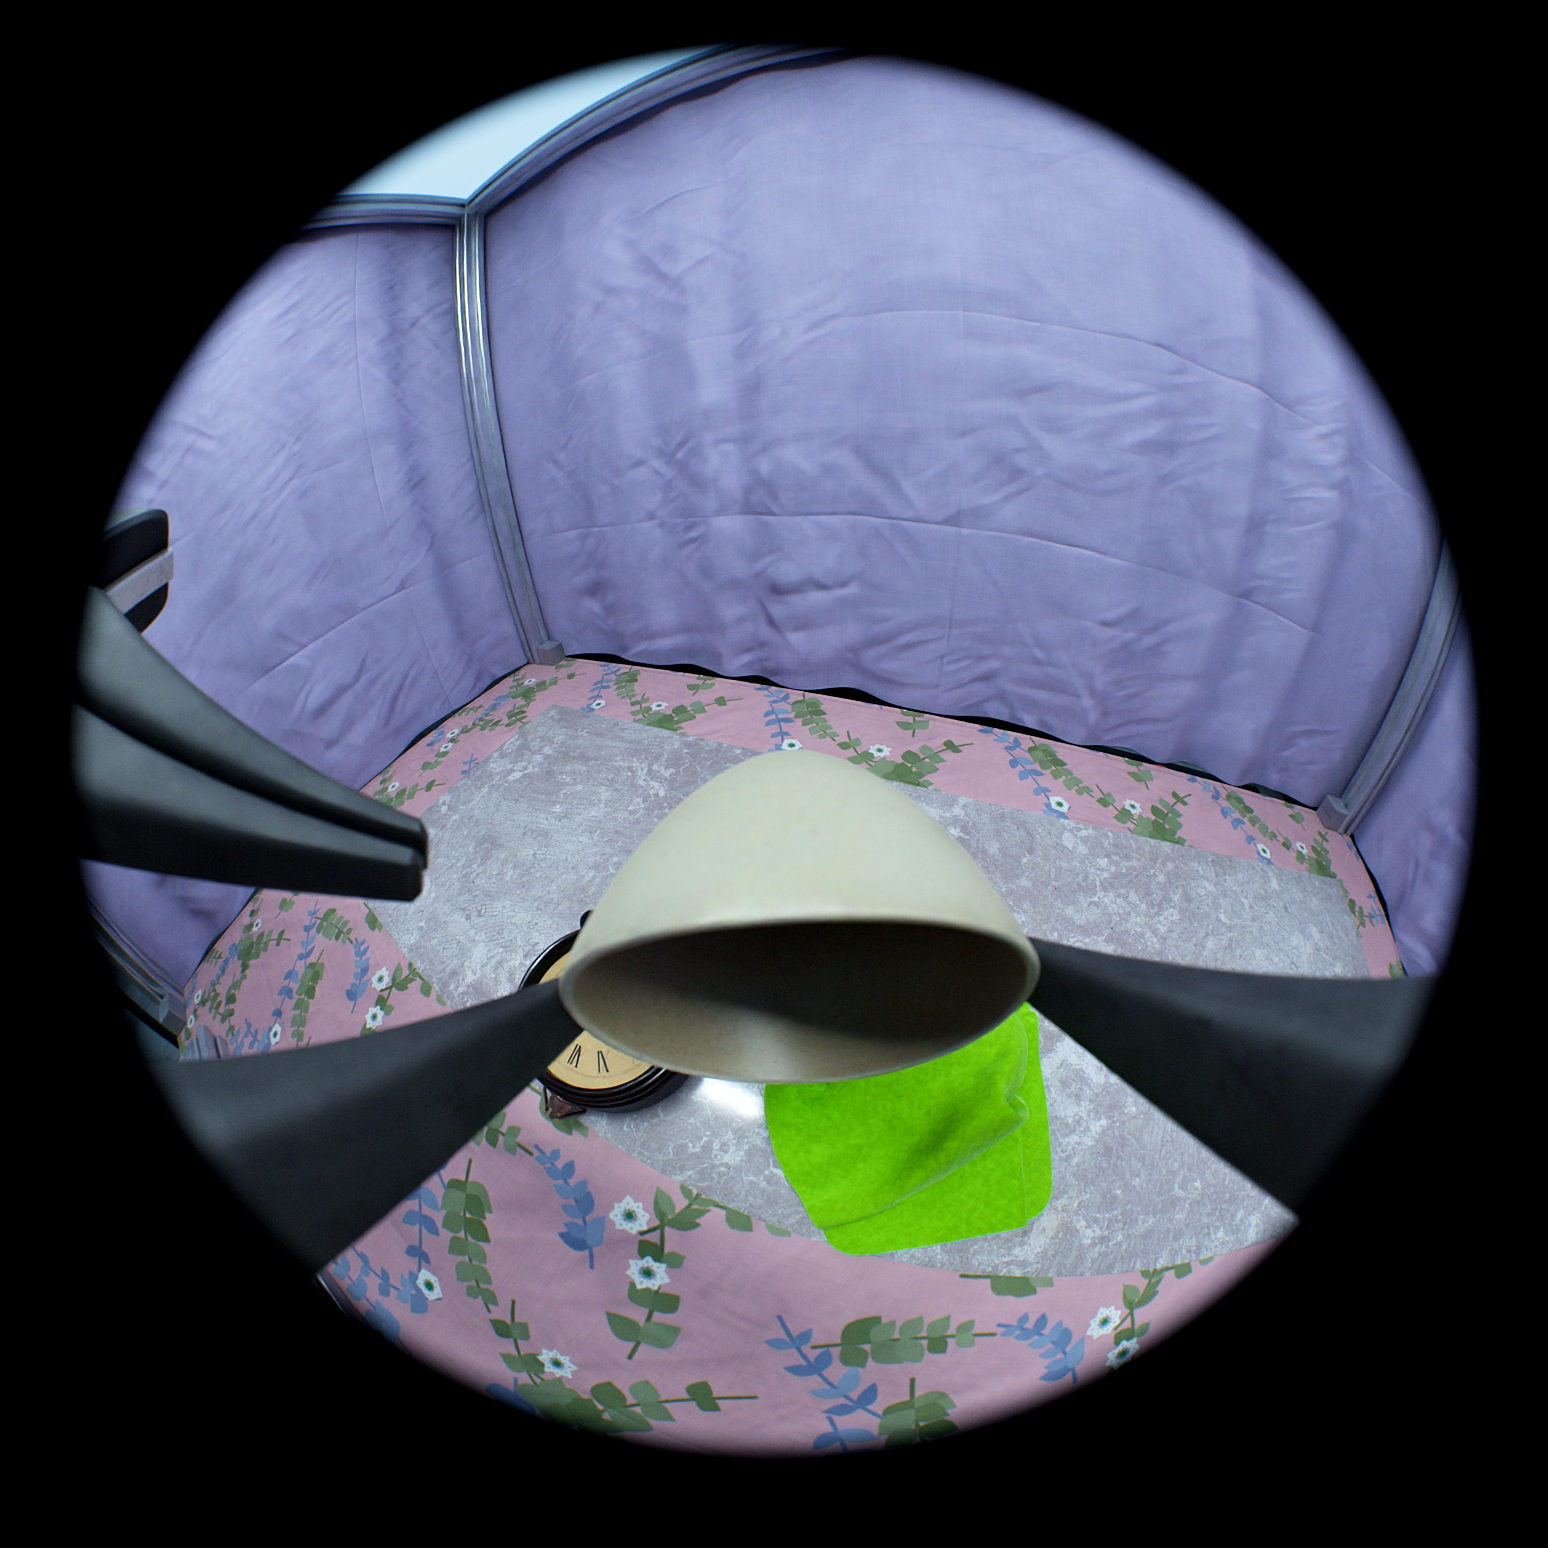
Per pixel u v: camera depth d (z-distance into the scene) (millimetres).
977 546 399
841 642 558
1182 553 296
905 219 196
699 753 494
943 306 253
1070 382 255
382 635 491
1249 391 145
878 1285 110
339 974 249
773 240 249
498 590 666
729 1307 103
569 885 351
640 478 511
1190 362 171
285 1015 193
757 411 398
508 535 603
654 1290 109
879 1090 201
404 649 532
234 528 203
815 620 536
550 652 723
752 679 947
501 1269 98
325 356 206
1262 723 314
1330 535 159
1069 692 443
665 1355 70
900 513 414
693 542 542
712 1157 182
